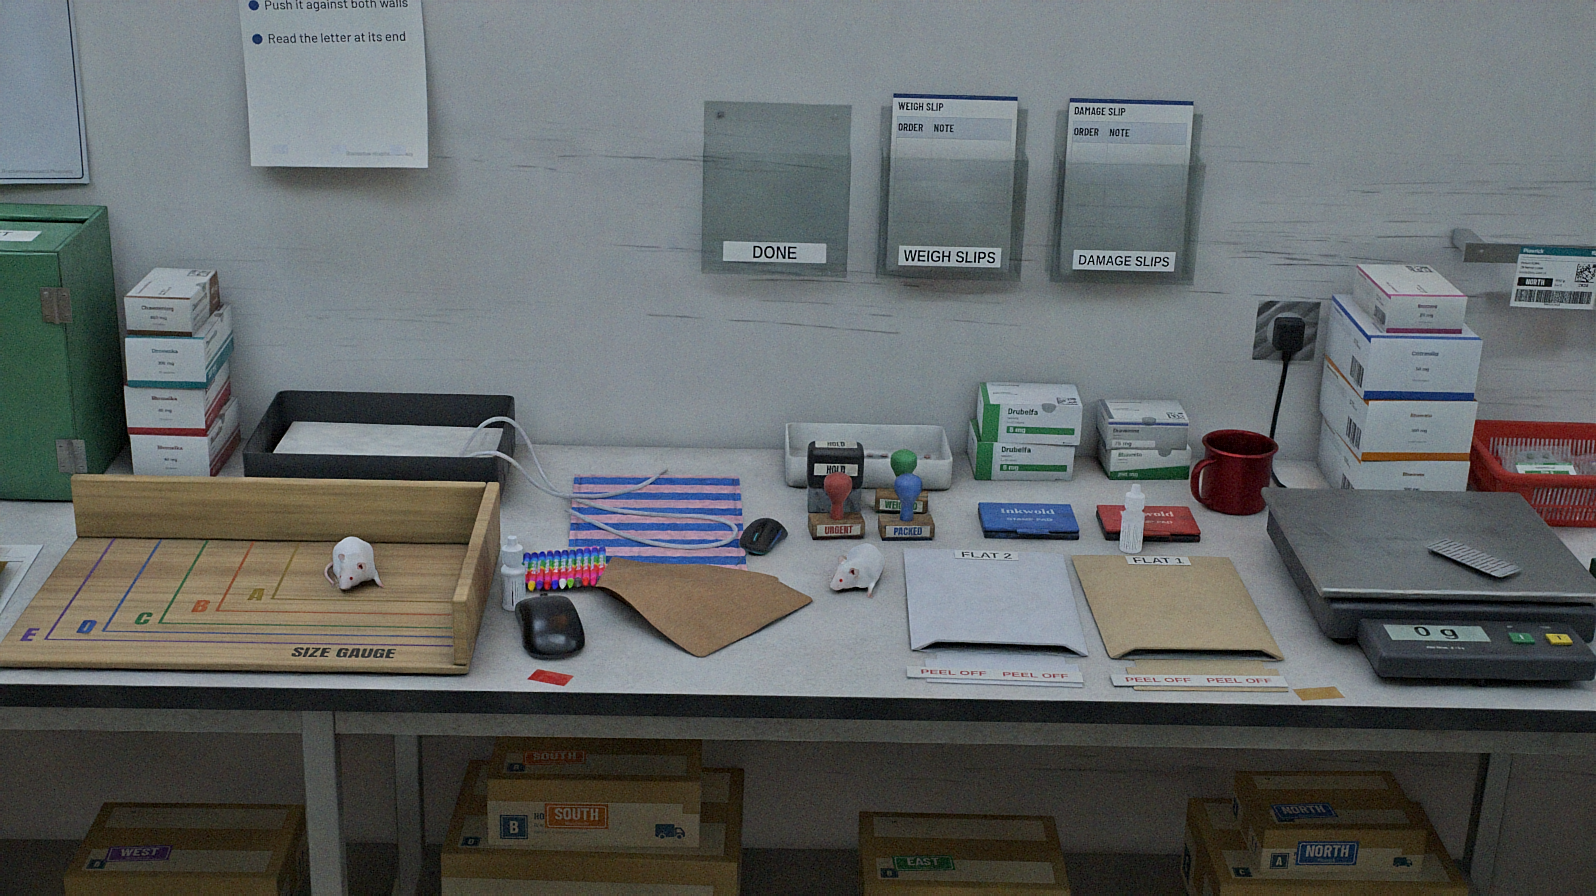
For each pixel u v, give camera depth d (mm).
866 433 2651
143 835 2599
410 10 2460
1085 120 2520
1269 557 2406
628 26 2475
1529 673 2111
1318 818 2572
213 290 2525
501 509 2461
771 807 2866
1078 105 2516
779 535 2390
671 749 2555
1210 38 2498
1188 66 2510
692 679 2086
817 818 2874
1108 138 2527
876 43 2490
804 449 2655
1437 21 2498
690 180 2545
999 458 2584
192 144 2513
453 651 2063
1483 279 2616
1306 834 2549
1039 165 2549
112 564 2256
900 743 2835
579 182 2542
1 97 2481
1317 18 2493
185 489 2299
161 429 2481
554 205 2552
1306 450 2694
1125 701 2074
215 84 2488
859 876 2652
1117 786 2867
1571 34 2508
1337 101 2530
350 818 2855
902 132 2517
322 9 2457
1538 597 2181
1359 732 2130
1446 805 2891
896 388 2649
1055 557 2368
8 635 2097
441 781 2838
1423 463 2499
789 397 2650
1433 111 2537
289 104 2482
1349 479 2539
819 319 2613
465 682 2065
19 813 2839
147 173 2525
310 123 2483
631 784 2485
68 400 2389
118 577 2227
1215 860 2587
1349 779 2662
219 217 2547
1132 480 2609
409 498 2309
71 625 2121
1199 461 2499
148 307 2433
